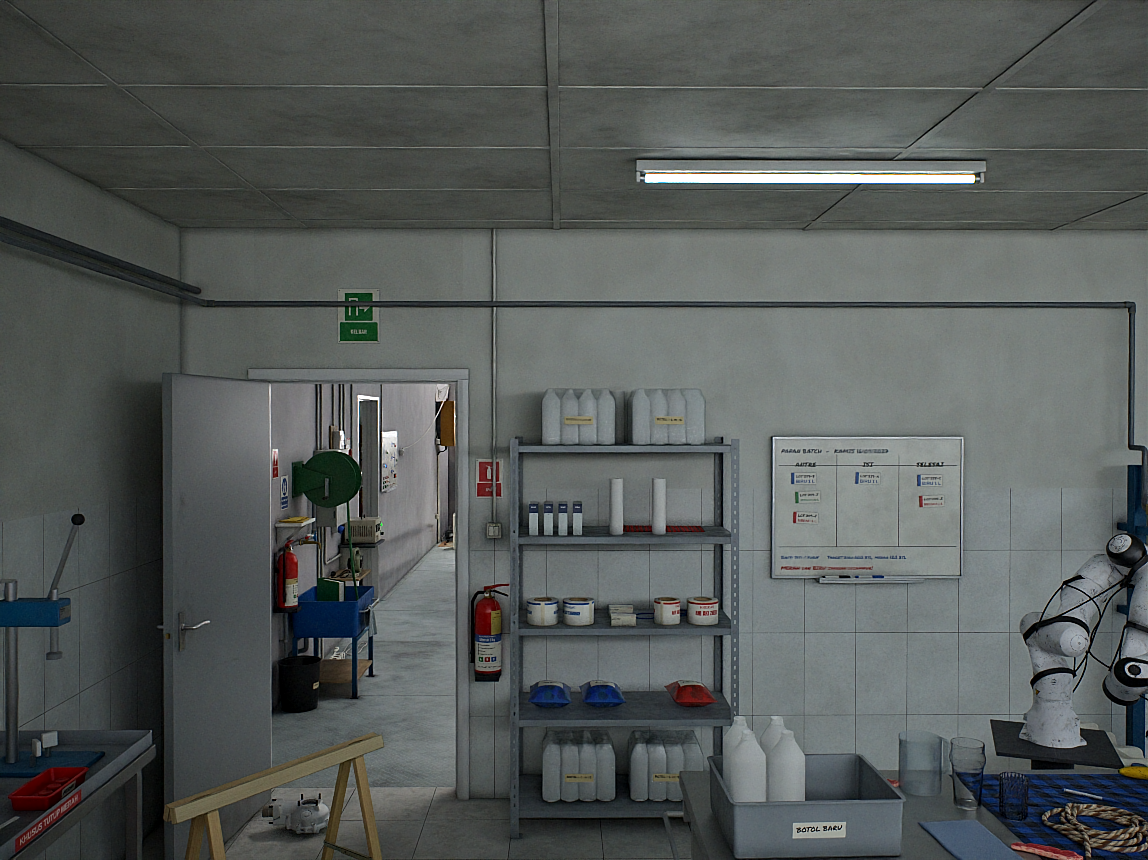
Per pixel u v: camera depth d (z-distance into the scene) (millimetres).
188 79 2616
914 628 4719
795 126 3037
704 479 4700
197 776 3944
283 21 2234
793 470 4685
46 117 2947
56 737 2776
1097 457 4720
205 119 2967
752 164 3410
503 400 4685
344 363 4675
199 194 3961
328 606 6363
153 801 4349
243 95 2746
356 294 4669
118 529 4005
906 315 4702
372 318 4671
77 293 3665
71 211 3620
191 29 2280
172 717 3751
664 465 4697
